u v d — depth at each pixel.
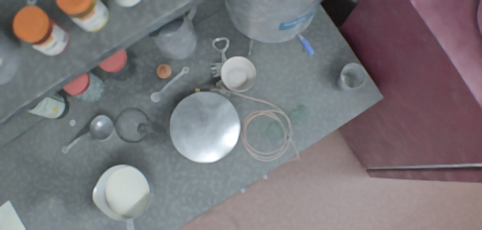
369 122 1.440
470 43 0.780
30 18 0.543
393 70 1.046
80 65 0.631
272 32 0.910
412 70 0.950
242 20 0.904
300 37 0.962
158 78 1.120
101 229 1.051
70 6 0.545
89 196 1.066
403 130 1.195
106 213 0.976
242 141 1.086
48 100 0.971
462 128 0.870
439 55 0.807
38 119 1.103
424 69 0.895
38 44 0.596
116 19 0.644
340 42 1.134
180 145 1.016
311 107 1.103
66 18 0.645
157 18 0.643
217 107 1.030
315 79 1.116
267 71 1.121
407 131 1.171
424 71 0.900
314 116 1.099
